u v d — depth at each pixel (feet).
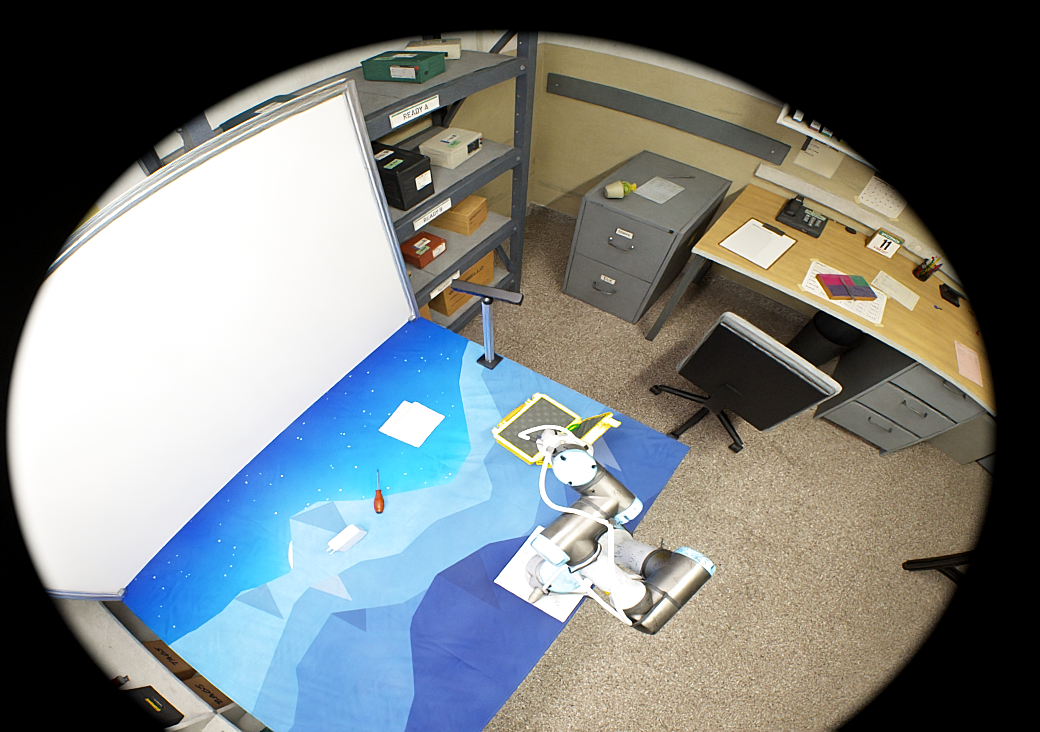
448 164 4.399
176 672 4.248
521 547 3.439
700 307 7.659
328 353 3.741
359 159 2.587
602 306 7.480
